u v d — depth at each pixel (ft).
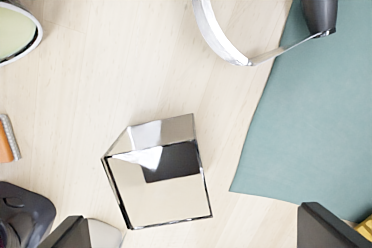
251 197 0.901
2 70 0.746
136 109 0.783
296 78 0.721
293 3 0.647
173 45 0.705
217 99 0.763
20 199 0.872
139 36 0.699
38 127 0.816
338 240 0.216
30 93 0.772
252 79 0.736
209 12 0.529
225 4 0.662
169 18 0.679
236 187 0.874
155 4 0.666
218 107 0.773
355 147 0.806
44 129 0.818
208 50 0.708
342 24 0.666
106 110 0.787
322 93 0.741
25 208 0.859
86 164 0.866
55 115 0.798
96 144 0.835
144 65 0.729
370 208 0.893
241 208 0.921
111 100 0.773
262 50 0.704
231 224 0.952
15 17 0.562
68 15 0.683
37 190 0.915
